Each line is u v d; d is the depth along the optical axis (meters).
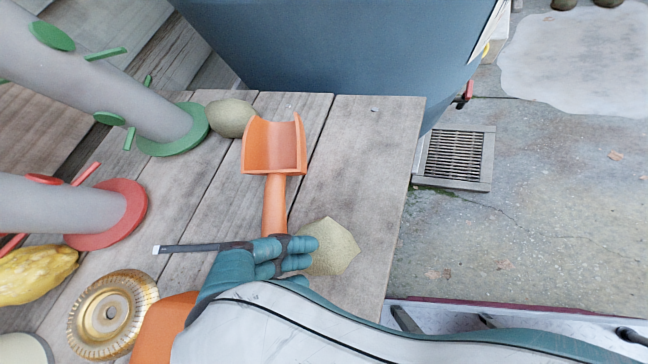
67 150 0.337
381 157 0.241
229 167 0.276
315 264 0.167
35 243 0.287
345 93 0.375
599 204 0.887
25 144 0.299
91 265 0.258
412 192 1.050
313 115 0.283
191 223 0.254
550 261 0.845
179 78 0.536
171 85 0.522
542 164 0.988
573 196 0.913
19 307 0.254
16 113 0.287
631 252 0.809
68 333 0.220
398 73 0.341
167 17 0.482
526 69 1.193
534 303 0.805
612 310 0.758
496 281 0.852
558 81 1.129
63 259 0.237
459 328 0.700
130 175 0.303
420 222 0.990
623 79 1.069
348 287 0.197
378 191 0.227
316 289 0.201
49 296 0.252
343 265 0.171
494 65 1.245
